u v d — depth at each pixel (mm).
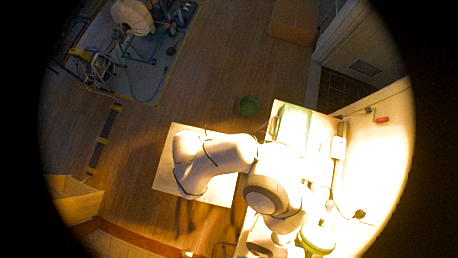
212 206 1472
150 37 1872
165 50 1834
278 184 336
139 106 1667
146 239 1376
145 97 1692
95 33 1876
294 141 829
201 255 1355
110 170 1505
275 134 877
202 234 1410
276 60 1856
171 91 1718
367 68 1652
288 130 841
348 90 1809
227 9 2014
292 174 375
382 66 1493
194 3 2007
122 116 1635
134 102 1675
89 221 1228
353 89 1816
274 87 1774
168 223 1420
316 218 814
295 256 579
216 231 1421
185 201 1473
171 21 1704
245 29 1945
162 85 1730
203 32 1911
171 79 1751
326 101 1762
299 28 1698
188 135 596
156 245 1368
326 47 1623
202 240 1398
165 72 1768
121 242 1353
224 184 917
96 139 1568
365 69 1664
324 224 807
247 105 1711
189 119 1655
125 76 1741
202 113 1675
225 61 1827
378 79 1687
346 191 820
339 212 815
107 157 1533
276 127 869
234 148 405
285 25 1718
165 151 947
